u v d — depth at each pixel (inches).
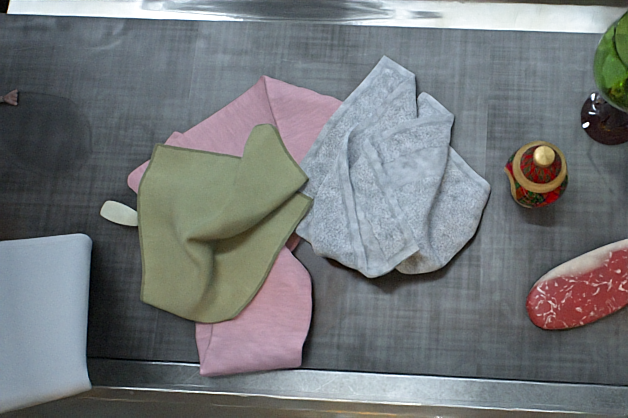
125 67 28.37
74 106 28.06
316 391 25.40
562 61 27.87
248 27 28.59
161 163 26.91
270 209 25.37
